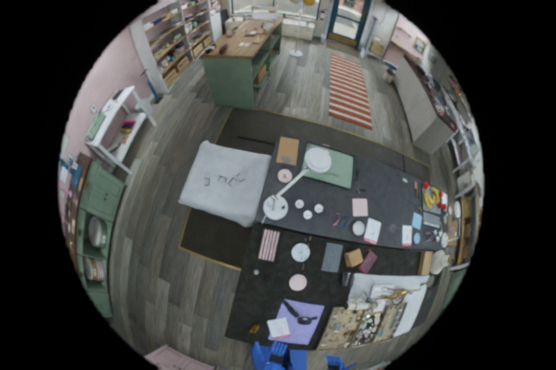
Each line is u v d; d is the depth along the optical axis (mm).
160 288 1571
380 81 2948
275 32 2496
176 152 2172
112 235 1721
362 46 3296
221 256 1768
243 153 1353
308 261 947
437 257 816
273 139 2259
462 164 1857
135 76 1846
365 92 2714
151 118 2158
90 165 1151
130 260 1642
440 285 1483
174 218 1880
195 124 2329
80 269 754
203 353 1281
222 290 1638
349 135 2334
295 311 788
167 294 1555
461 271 1138
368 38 2939
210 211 1234
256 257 950
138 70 1839
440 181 2167
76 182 987
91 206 1235
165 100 2534
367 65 3158
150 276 1608
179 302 1538
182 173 2072
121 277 1526
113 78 1353
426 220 1015
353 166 1143
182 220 1878
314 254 961
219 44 1691
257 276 912
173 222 1863
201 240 1815
